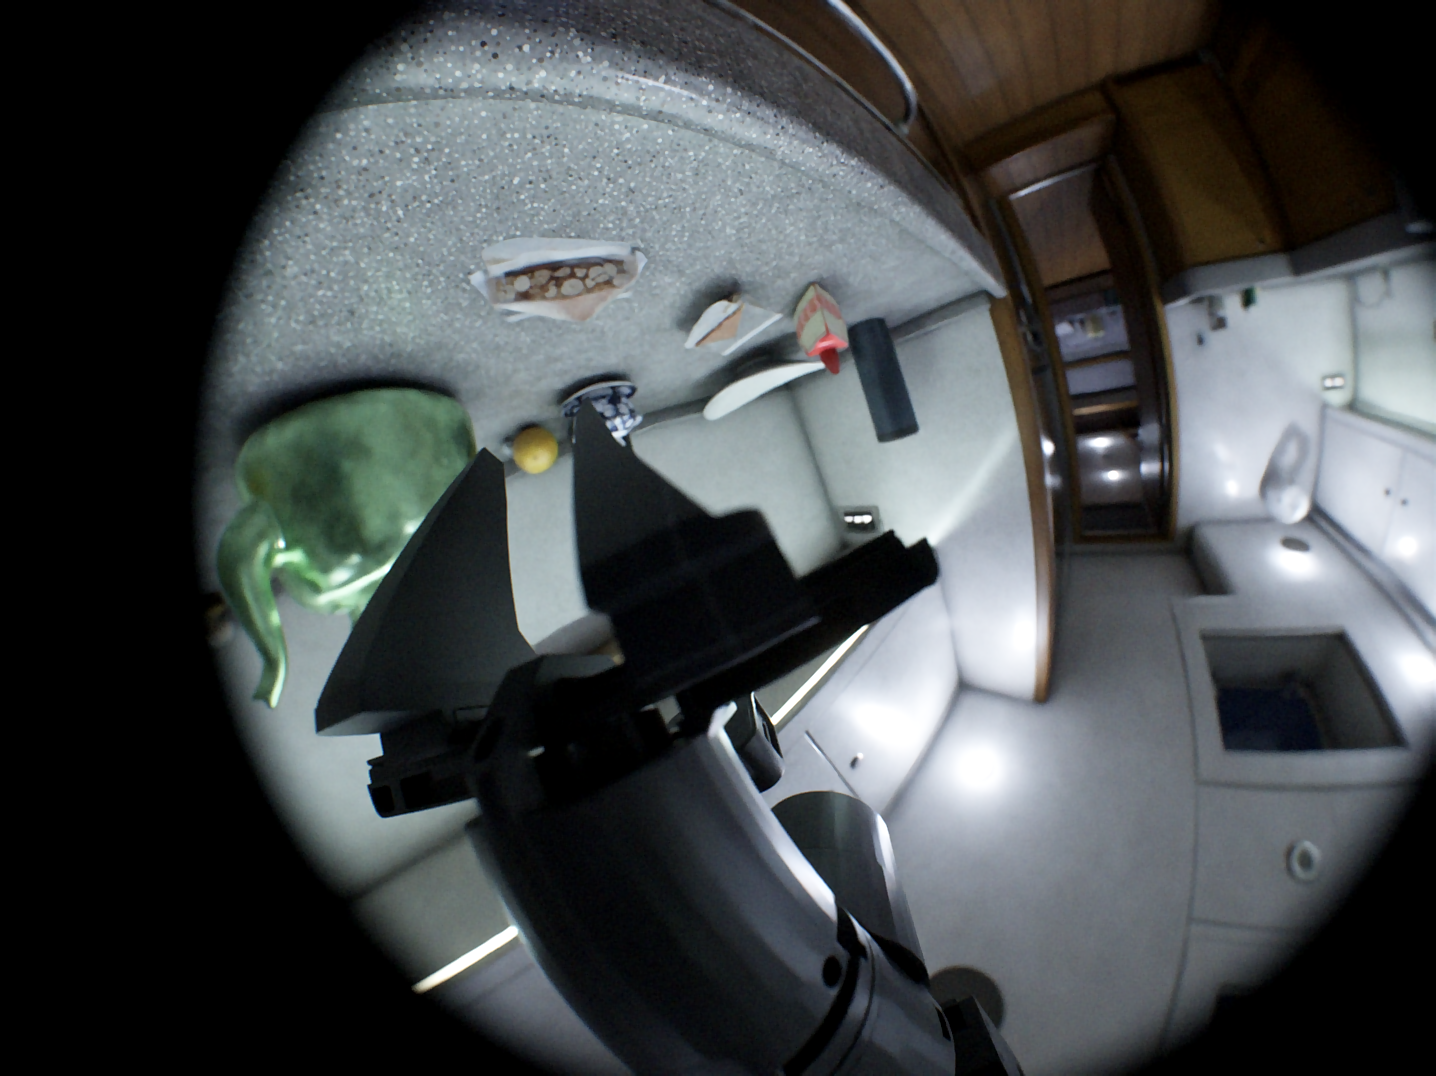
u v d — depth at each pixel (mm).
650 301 199
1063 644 877
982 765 612
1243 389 686
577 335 188
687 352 346
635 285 170
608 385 287
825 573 65
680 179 99
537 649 370
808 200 151
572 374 244
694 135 77
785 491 837
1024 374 477
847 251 235
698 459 656
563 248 102
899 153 151
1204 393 825
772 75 64
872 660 551
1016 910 256
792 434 867
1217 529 891
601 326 196
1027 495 561
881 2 232
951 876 373
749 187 124
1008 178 884
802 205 154
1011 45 325
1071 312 2706
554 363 205
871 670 547
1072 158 704
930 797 582
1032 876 309
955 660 861
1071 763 510
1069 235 1467
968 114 643
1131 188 647
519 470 372
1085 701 649
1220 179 314
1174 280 645
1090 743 531
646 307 205
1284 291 401
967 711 804
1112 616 869
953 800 553
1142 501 1648
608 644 455
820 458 908
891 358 505
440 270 58
